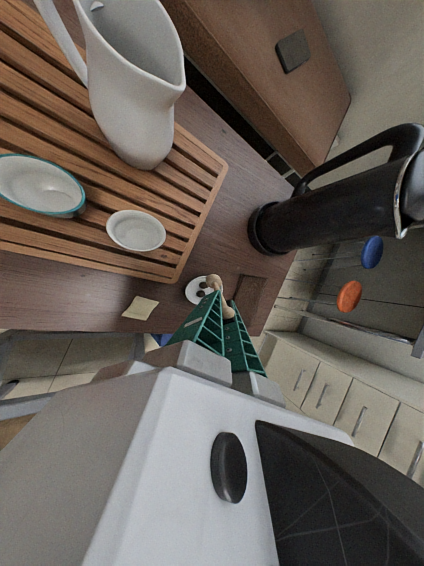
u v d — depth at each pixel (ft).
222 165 0.733
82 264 0.552
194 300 0.928
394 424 1.910
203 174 0.693
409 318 3.128
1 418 0.761
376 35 1.397
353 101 1.856
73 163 0.489
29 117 0.429
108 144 0.523
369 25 1.358
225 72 1.153
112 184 0.546
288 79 1.309
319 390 2.642
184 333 0.205
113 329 0.793
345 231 0.707
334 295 4.419
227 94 1.283
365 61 1.551
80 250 0.539
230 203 0.975
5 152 0.422
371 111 1.907
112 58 0.270
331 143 1.789
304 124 1.498
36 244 0.485
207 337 0.214
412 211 0.552
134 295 0.809
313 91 1.475
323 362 2.753
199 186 0.695
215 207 0.931
